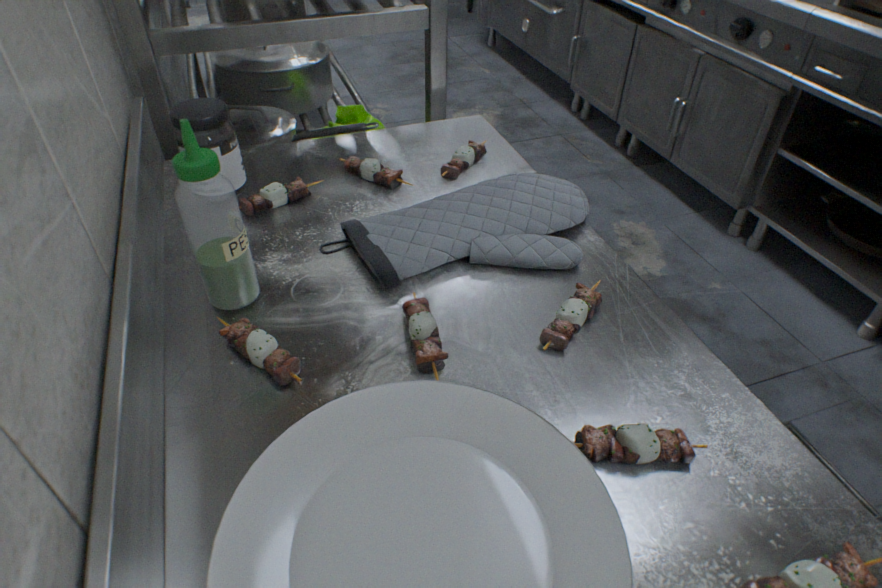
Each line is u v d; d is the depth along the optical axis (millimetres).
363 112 1561
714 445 502
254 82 1536
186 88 1991
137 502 392
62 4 601
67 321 415
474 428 454
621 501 461
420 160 888
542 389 548
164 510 454
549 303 640
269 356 550
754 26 1918
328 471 428
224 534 382
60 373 382
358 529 395
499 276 676
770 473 481
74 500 359
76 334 427
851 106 1643
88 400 421
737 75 1990
